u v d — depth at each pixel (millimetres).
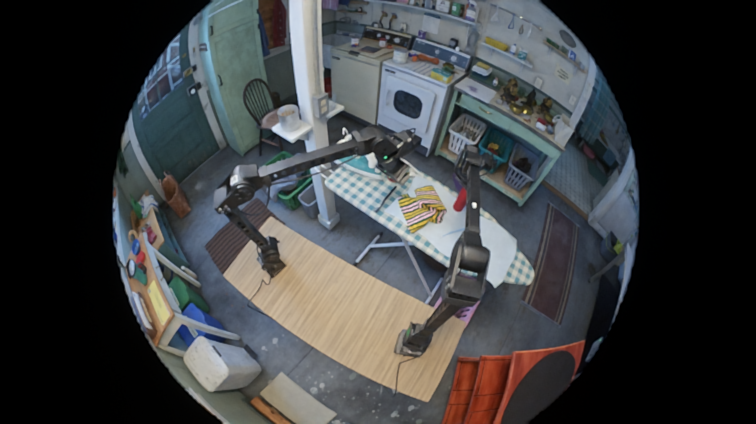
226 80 1673
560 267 1884
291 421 1065
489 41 1722
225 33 1295
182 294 1175
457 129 2555
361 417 1161
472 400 922
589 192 2594
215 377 760
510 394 671
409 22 2167
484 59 2006
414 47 2219
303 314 889
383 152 671
